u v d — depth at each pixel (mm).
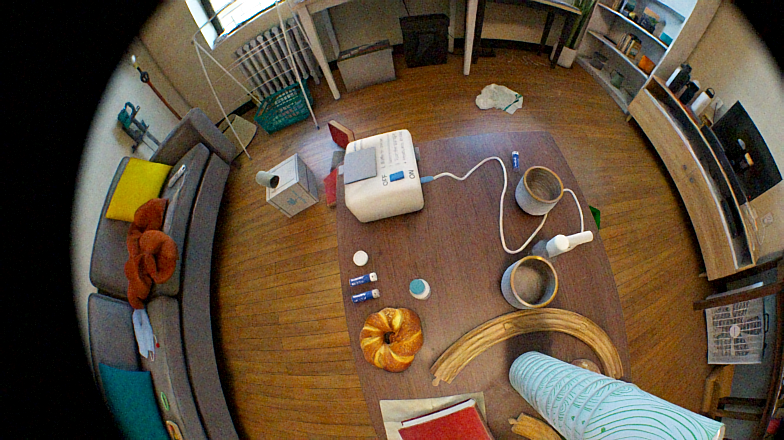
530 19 1061
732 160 427
